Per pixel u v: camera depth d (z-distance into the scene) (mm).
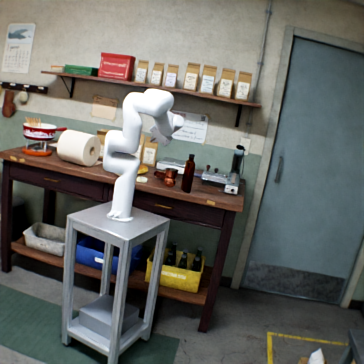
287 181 2780
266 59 2604
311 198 2772
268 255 2917
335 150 2670
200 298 2395
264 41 2562
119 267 1647
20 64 2933
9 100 2948
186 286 2448
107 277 2149
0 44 2936
